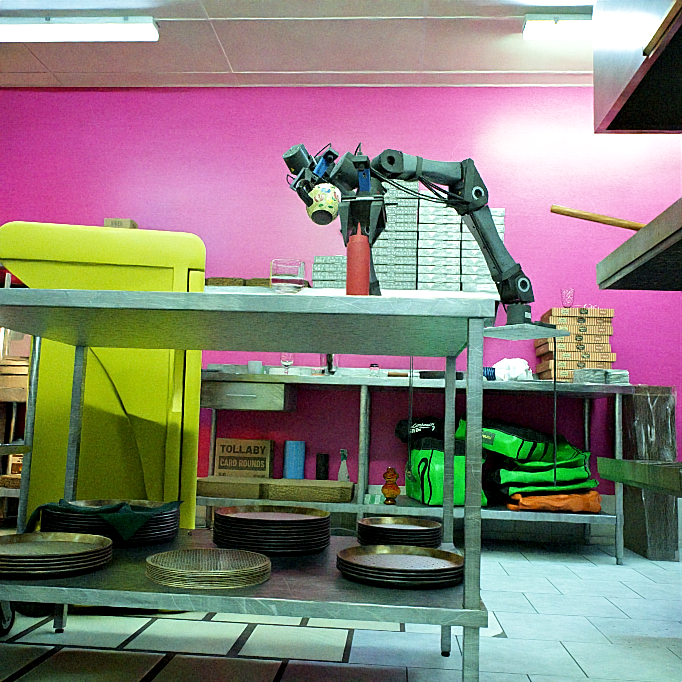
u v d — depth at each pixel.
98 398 2.431
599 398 4.320
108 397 2.438
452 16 3.840
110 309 1.444
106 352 2.435
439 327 1.531
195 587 1.398
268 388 3.792
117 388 2.430
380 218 1.646
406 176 1.776
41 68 4.584
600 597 2.847
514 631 2.322
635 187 4.458
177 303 1.417
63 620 2.130
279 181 4.629
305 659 1.975
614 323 4.367
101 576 1.479
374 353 2.134
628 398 3.915
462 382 3.702
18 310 1.505
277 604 1.339
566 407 4.328
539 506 3.638
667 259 2.176
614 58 3.021
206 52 4.310
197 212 4.644
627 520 4.064
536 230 4.471
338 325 1.557
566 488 3.654
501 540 4.226
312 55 4.300
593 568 3.454
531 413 4.339
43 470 2.371
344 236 1.631
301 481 3.995
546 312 4.197
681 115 3.284
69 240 2.435
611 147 4.499
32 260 2.417
